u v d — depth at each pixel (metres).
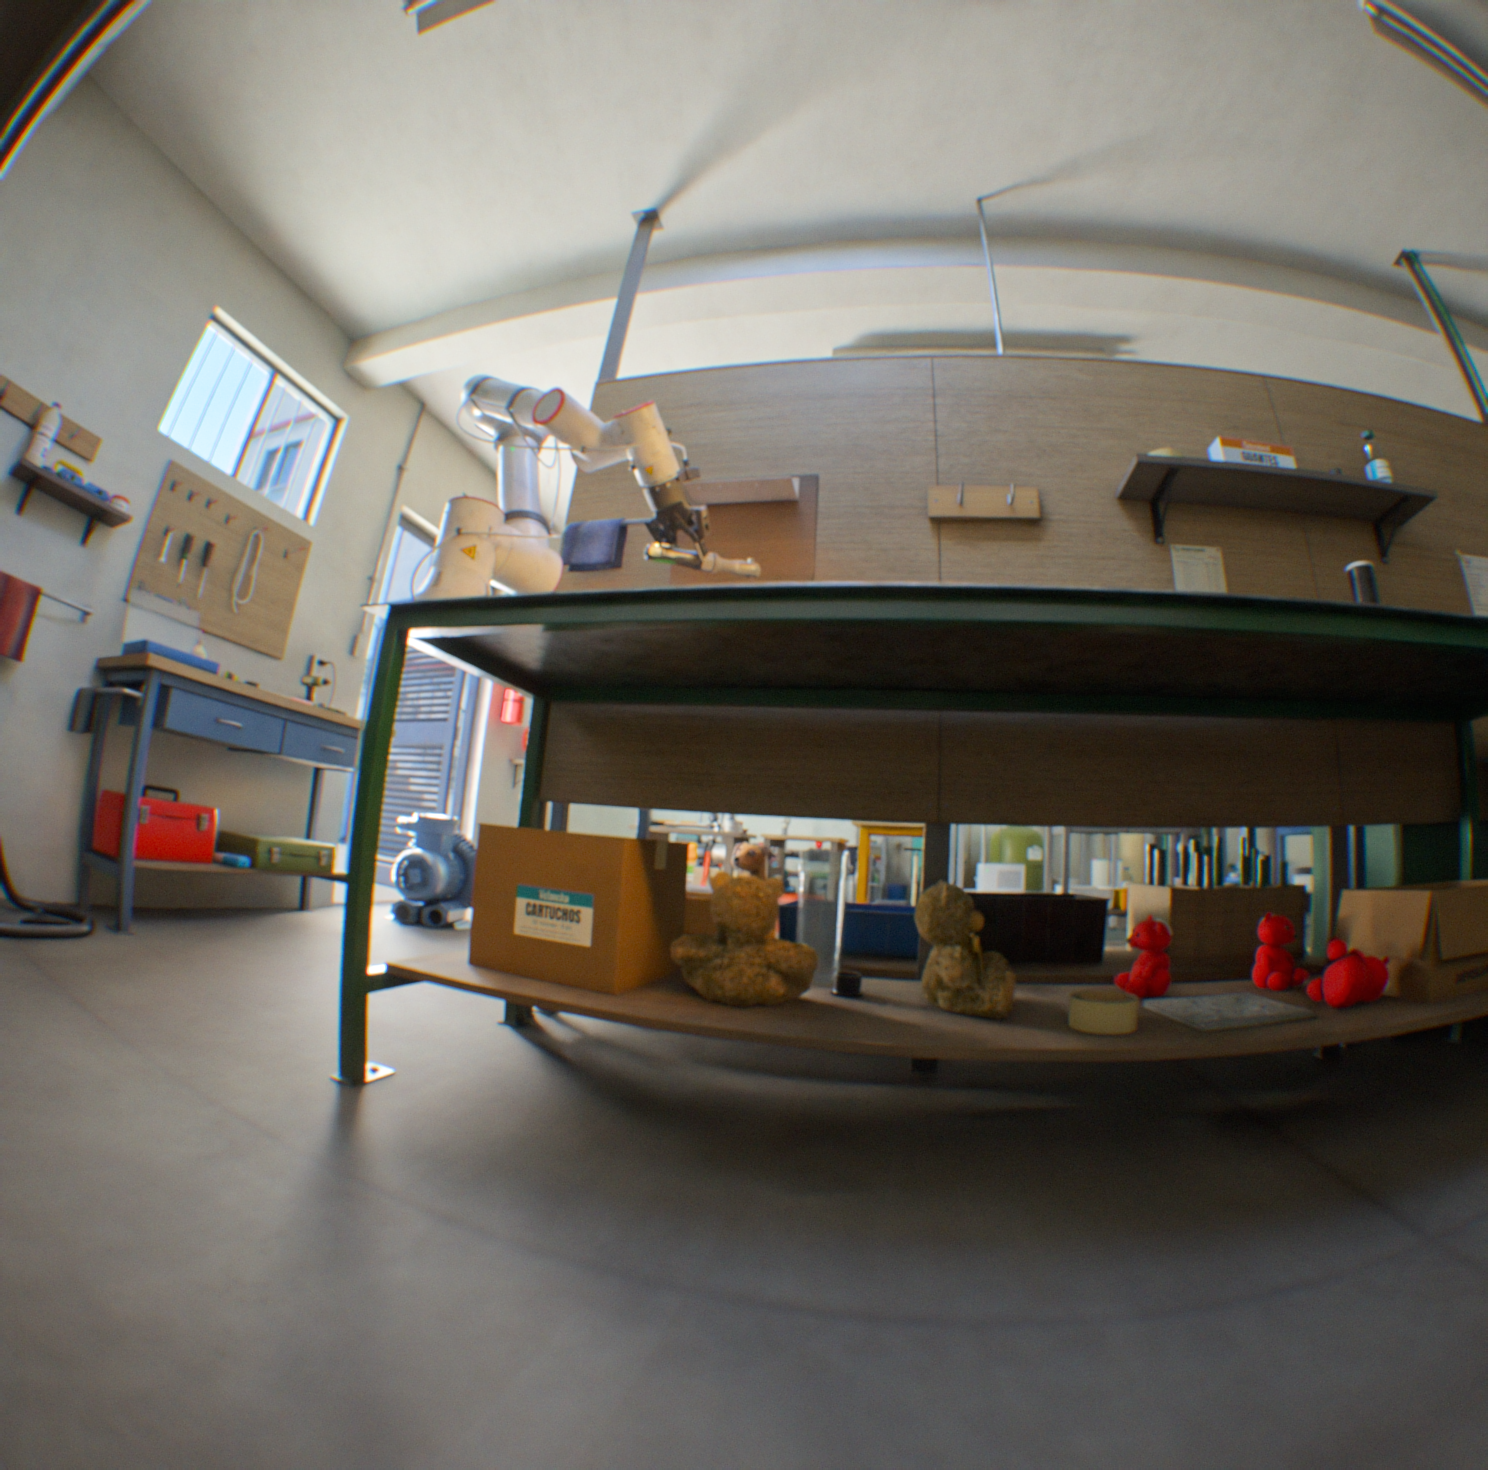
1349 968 0.843
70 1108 0.461
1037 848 5.592
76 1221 0.273
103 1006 0.825
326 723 2.236
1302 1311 0.373
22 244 0.741
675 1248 0.617
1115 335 2.430
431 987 1.643
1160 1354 0.383
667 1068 1.266
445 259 2.176
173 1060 0.753
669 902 1.262
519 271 2.288
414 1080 0.986
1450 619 0.733
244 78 1.066
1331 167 1.303
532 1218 0.636
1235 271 1.843
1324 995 0.877
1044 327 2.465
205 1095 0.689
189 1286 0.303
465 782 3.909
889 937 1.662
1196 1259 0.532
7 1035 0.509
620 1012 0.928
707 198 1.971
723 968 1.040
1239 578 1.417
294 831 2.489
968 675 1.287
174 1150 0.515
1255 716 1.285
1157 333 2.363
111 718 1.616
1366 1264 0.402
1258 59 1.031
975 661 1.193
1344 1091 0.929
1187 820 1.332
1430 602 1.295
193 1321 0.260
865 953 1.670
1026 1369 0.403
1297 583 1.384
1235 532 1.441
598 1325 0.460
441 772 3.912
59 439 1.247
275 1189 0.536
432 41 1.212
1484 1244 0.299
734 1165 0.850
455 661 1.257
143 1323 0.209
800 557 1.459
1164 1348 0.391
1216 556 1.437
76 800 1.463
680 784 1.559
